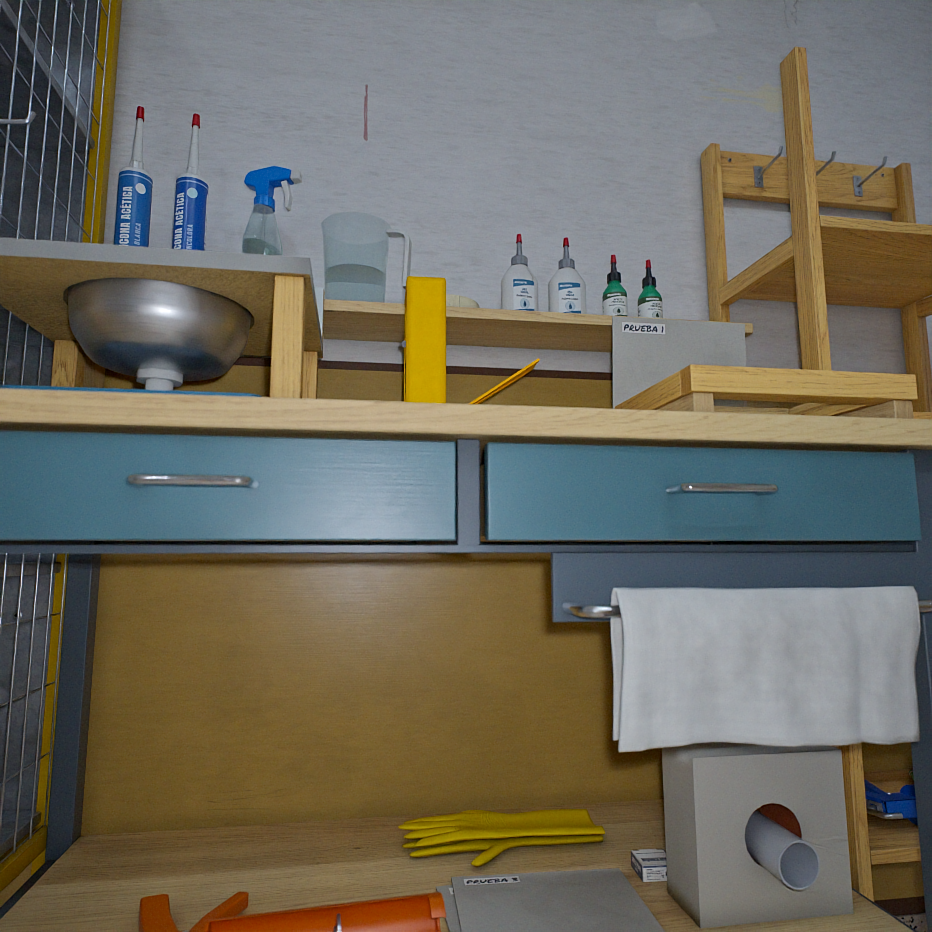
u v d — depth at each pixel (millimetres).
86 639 1007
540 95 1311
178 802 1041
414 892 828
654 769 1166
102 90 1144
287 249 1188
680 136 1348
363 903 697
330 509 641
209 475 593
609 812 1081
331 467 646
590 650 1177
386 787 1092
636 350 1033
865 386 767
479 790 1115
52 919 769
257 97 1218
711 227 1295
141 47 1196
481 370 1215
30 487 601
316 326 859
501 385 921
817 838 784
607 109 1330
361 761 1092
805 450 730
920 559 748
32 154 1129
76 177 1135
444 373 891
